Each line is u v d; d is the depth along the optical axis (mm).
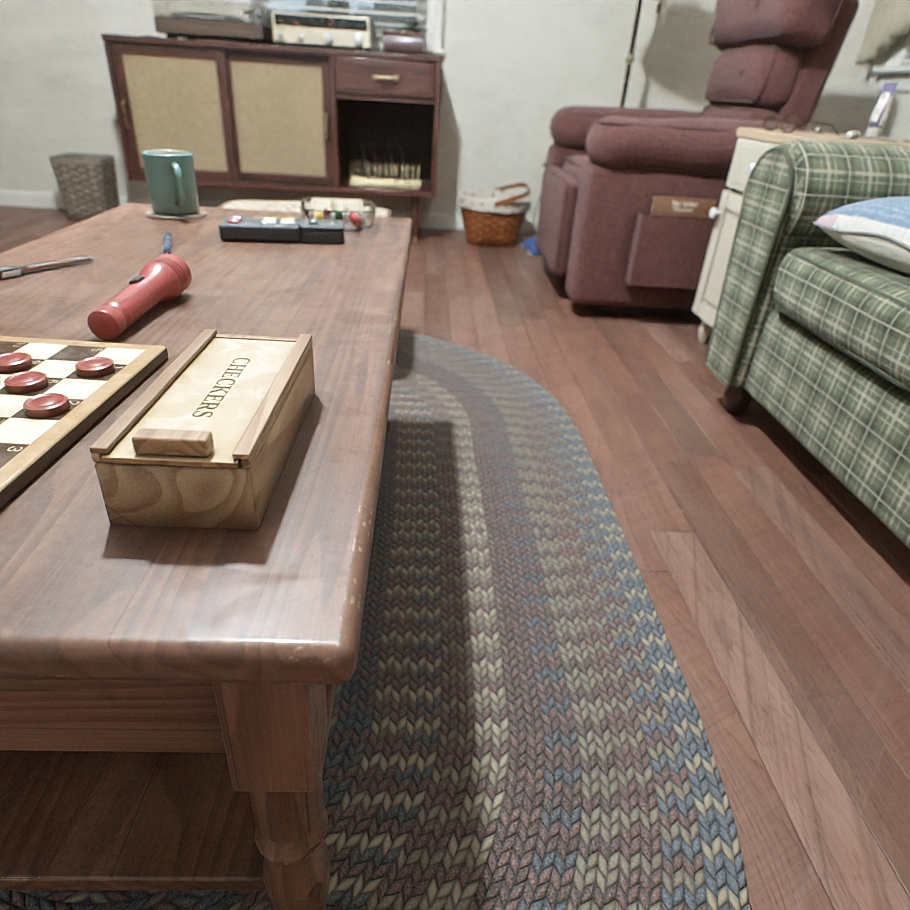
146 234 989
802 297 1219
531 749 749
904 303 978
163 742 399
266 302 730
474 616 932
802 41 1907
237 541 356
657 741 768
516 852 647
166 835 505
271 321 675
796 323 1302
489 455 1342
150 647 290
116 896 593
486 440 1398
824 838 681
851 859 664
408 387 1618
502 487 1237
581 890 620
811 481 1331
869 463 1062
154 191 1079
